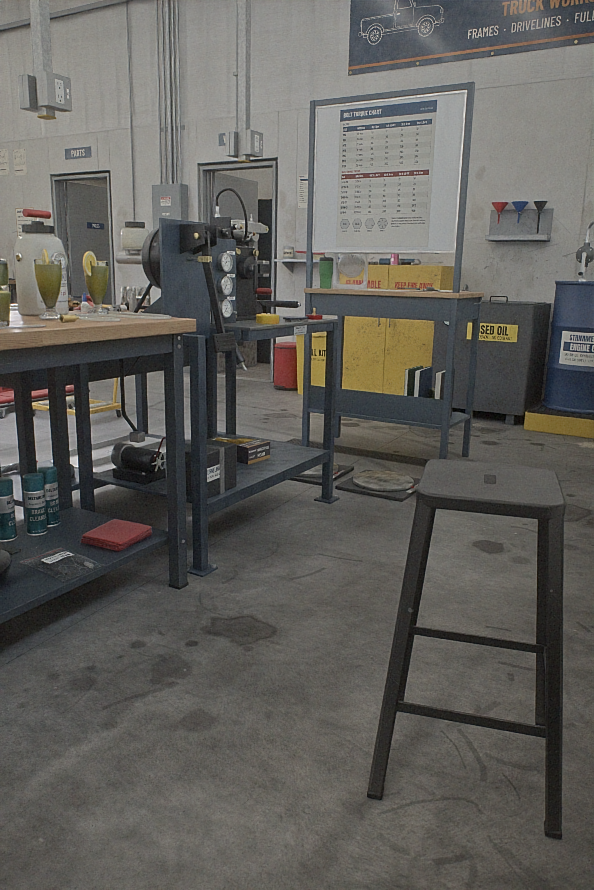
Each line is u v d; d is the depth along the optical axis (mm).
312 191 3853
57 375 2455
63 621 2118
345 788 1455
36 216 2134
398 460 4061
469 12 5199
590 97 4912
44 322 1906
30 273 2114
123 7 6775
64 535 2317
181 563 2332
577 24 4861
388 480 3499
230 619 2151
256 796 1428
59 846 1295
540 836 1341
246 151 3175
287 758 1542
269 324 2687
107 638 2026
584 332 4641
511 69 5136
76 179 7613
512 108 5183
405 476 3572
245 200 7302
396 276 5421
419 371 3804
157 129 6852
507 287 5456
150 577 2433
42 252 2034
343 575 2482
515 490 1332
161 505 3178
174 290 2409
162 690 1781
